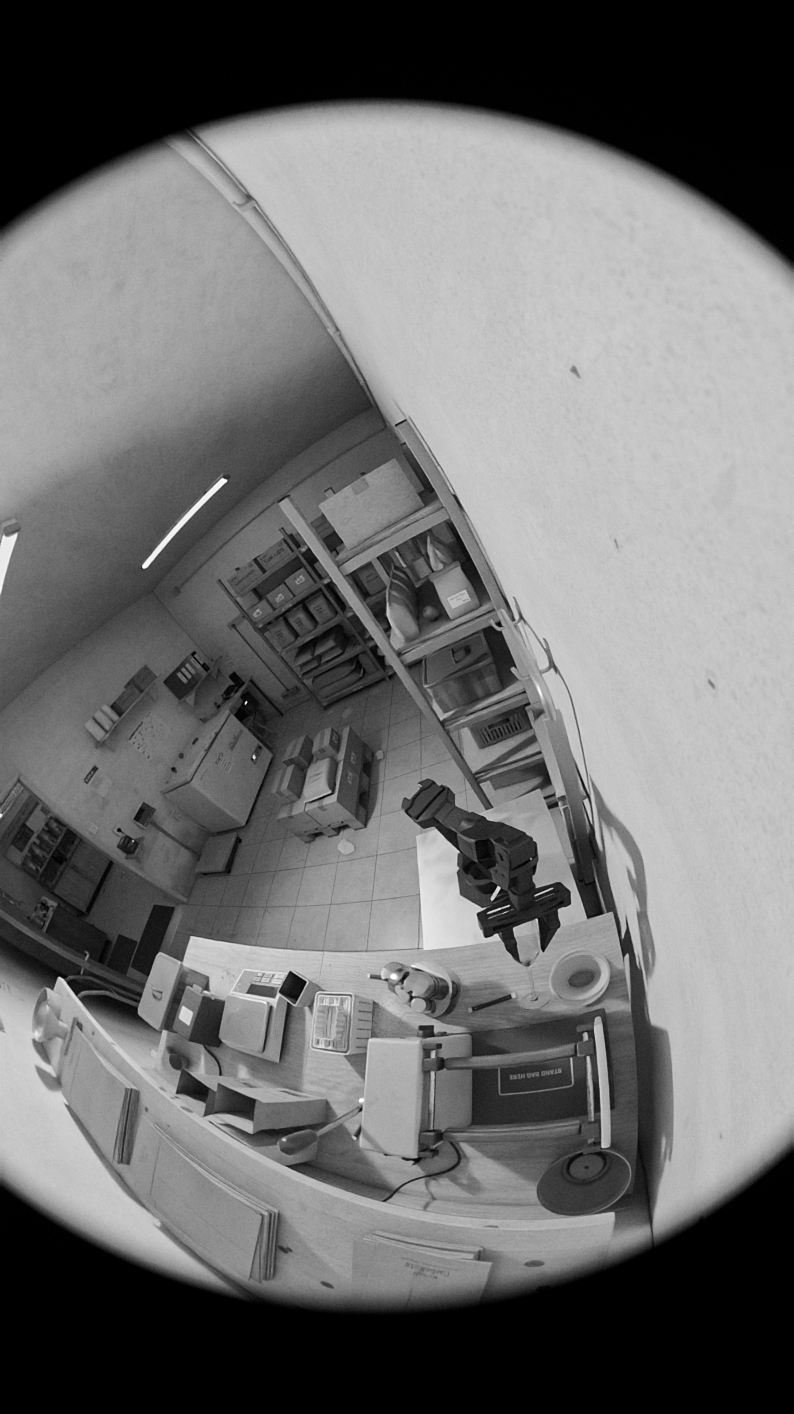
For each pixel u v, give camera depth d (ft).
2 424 0.913
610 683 0.943
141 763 9.912
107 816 8.076
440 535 10.617
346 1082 1.605
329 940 5.886
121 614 10.831
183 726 12.137
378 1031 1.917
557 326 0.217
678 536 0.300
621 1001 1.251
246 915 7.508
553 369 0.310
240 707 14.193
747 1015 0.179
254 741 12.454
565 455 0.486
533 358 0.330
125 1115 0.521
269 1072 1.841
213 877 9.457
